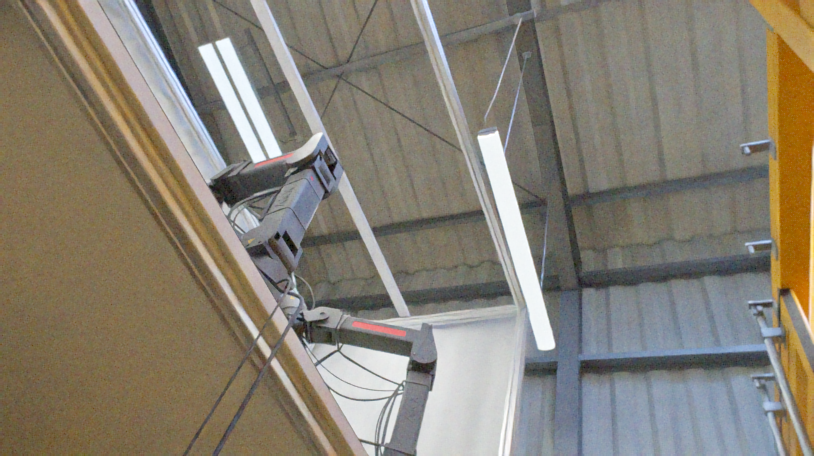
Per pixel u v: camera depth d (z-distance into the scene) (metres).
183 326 0.758
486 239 6.039
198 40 6.033
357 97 5.750
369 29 5.422
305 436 0.778
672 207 5.303
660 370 4.268
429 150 5.799
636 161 5.221
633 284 5.156
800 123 2.027
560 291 5.359
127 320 0.782
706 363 4.179
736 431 3.720
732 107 4.832
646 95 4.988
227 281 0.670
